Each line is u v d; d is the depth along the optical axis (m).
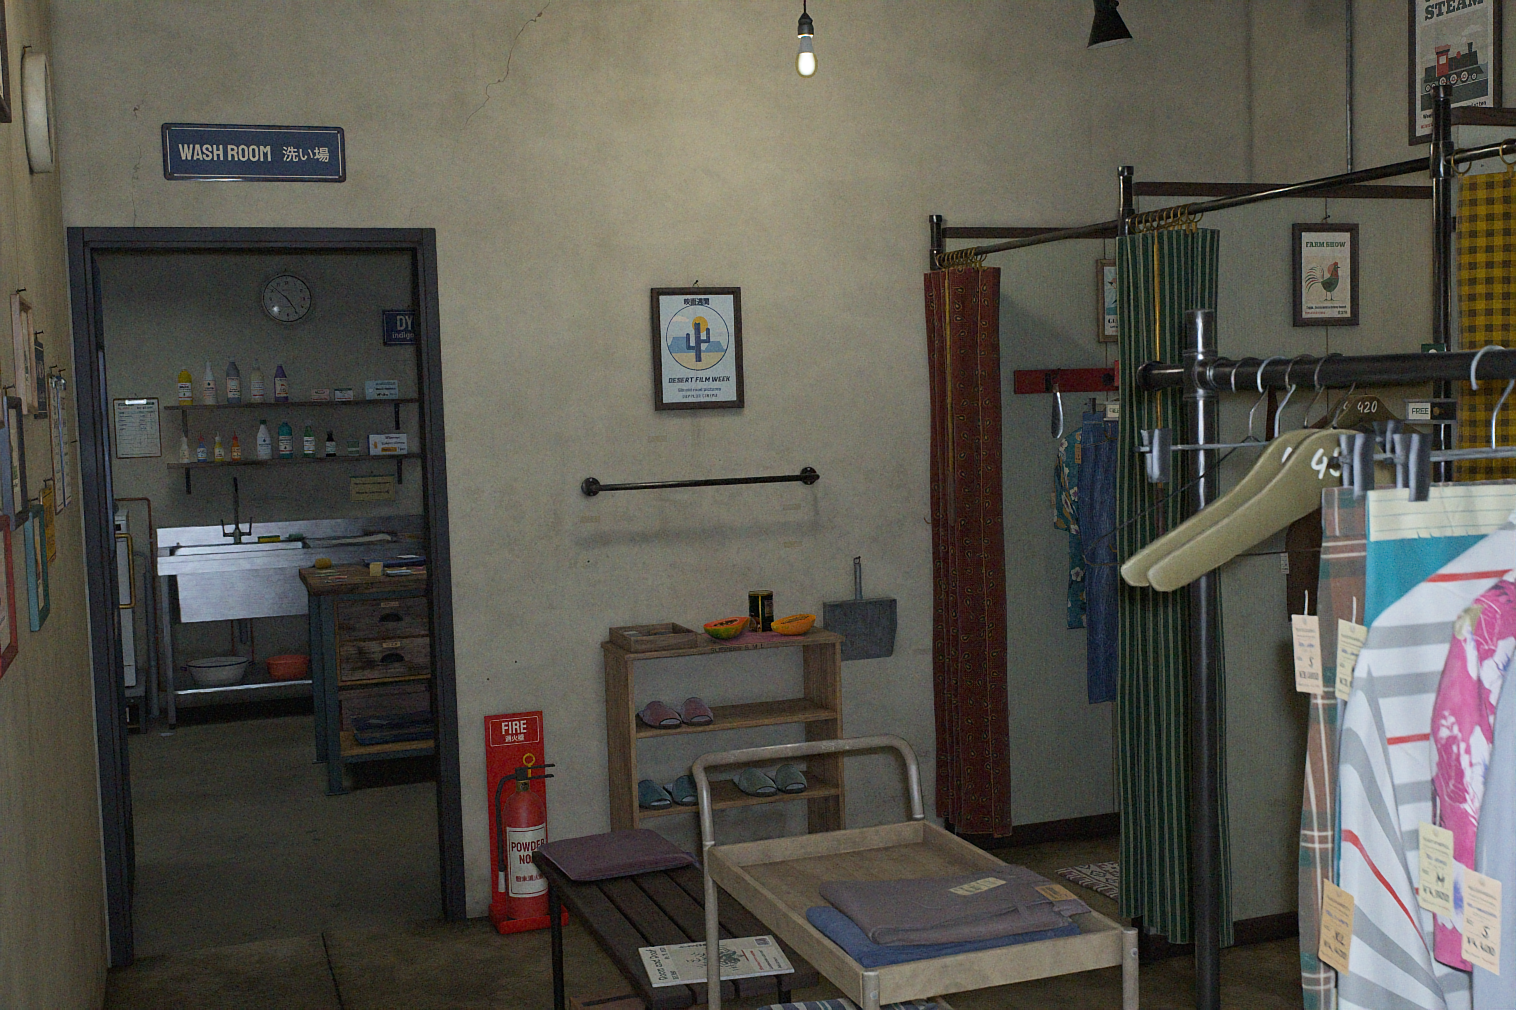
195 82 4.600
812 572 5.312
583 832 5.102
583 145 4.981
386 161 4.788
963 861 2.654
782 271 5.220
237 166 4.645
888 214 5.332
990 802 5.208
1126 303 4.216
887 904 2.254
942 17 5.357
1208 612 1.835
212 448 8.656
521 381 4.957
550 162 4.950
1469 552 1.263
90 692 4.565
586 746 5.089
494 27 4.871
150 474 8.560
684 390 5.115
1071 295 5.537
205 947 4.801
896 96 5.318
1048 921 2.212
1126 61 5.597
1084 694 5.641
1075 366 5.557
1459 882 1.182
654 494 5.118
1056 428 5.475
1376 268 4.569
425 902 5.165
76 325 4.524
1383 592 1.313
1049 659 5.587
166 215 4.594
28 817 2.657
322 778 6.927
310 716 8.317
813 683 5.227
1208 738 1.845
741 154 5.152
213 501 8.673
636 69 5.023
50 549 3.348
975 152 5.425
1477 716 1.176
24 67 3.370
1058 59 5.509
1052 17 5.493
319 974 4.542
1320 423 4.396
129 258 8.467
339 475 8.884
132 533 8.546
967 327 5.121
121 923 4.651
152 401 8.538
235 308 8.656
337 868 5.575
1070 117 5.536
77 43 4.493
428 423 4.863
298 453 8.805
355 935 4.866
